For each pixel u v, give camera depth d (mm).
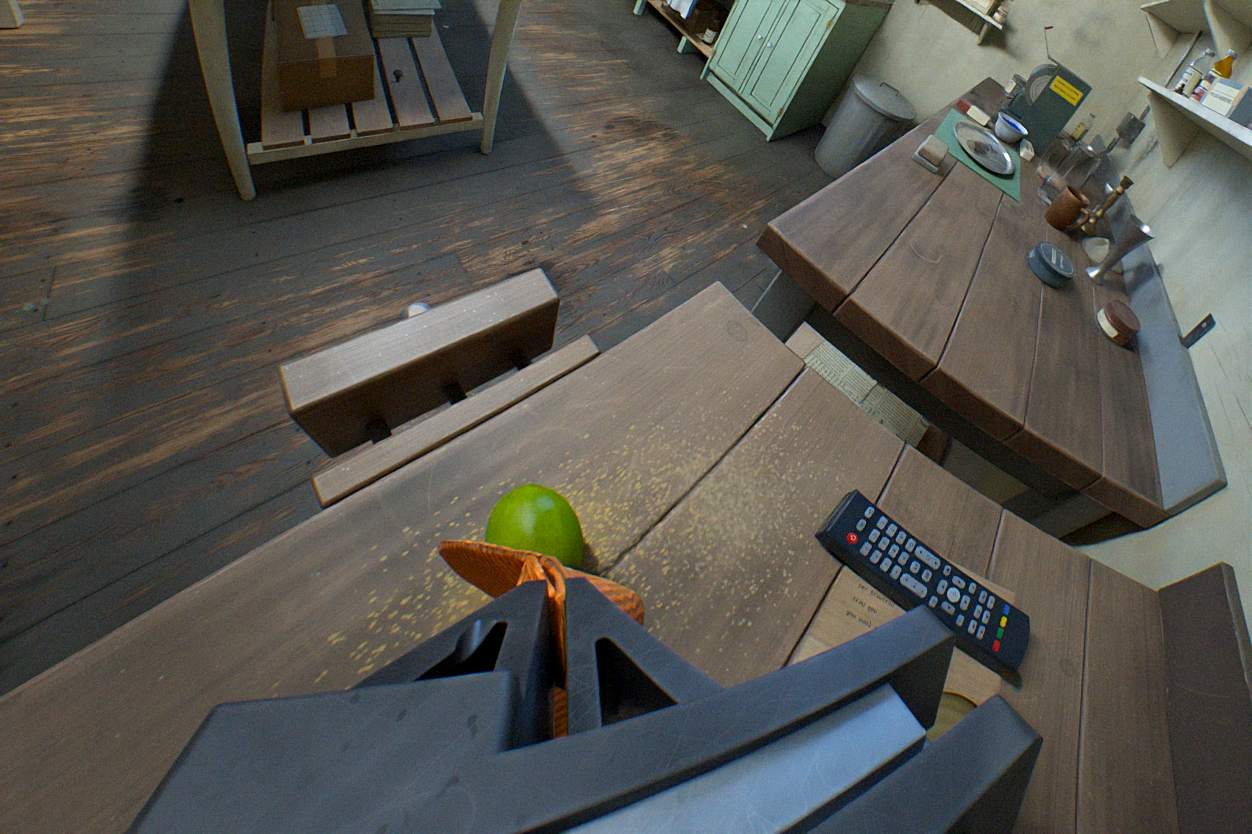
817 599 183
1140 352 631
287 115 630
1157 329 636
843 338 552
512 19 1074
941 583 201
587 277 1110
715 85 2545
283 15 663
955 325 518
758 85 2369
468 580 93
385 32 1066
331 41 745
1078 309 687
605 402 254
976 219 817
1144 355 614
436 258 834
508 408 207
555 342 881
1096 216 1058
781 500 249
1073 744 102
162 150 391
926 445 945
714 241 1542
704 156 1952
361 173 832
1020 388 454
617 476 208
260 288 433
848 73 2752
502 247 1004
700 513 213
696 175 1810
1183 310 632
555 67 1843
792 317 567
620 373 282
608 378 272
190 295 308
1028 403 435
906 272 572
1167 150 1096
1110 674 150
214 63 393
